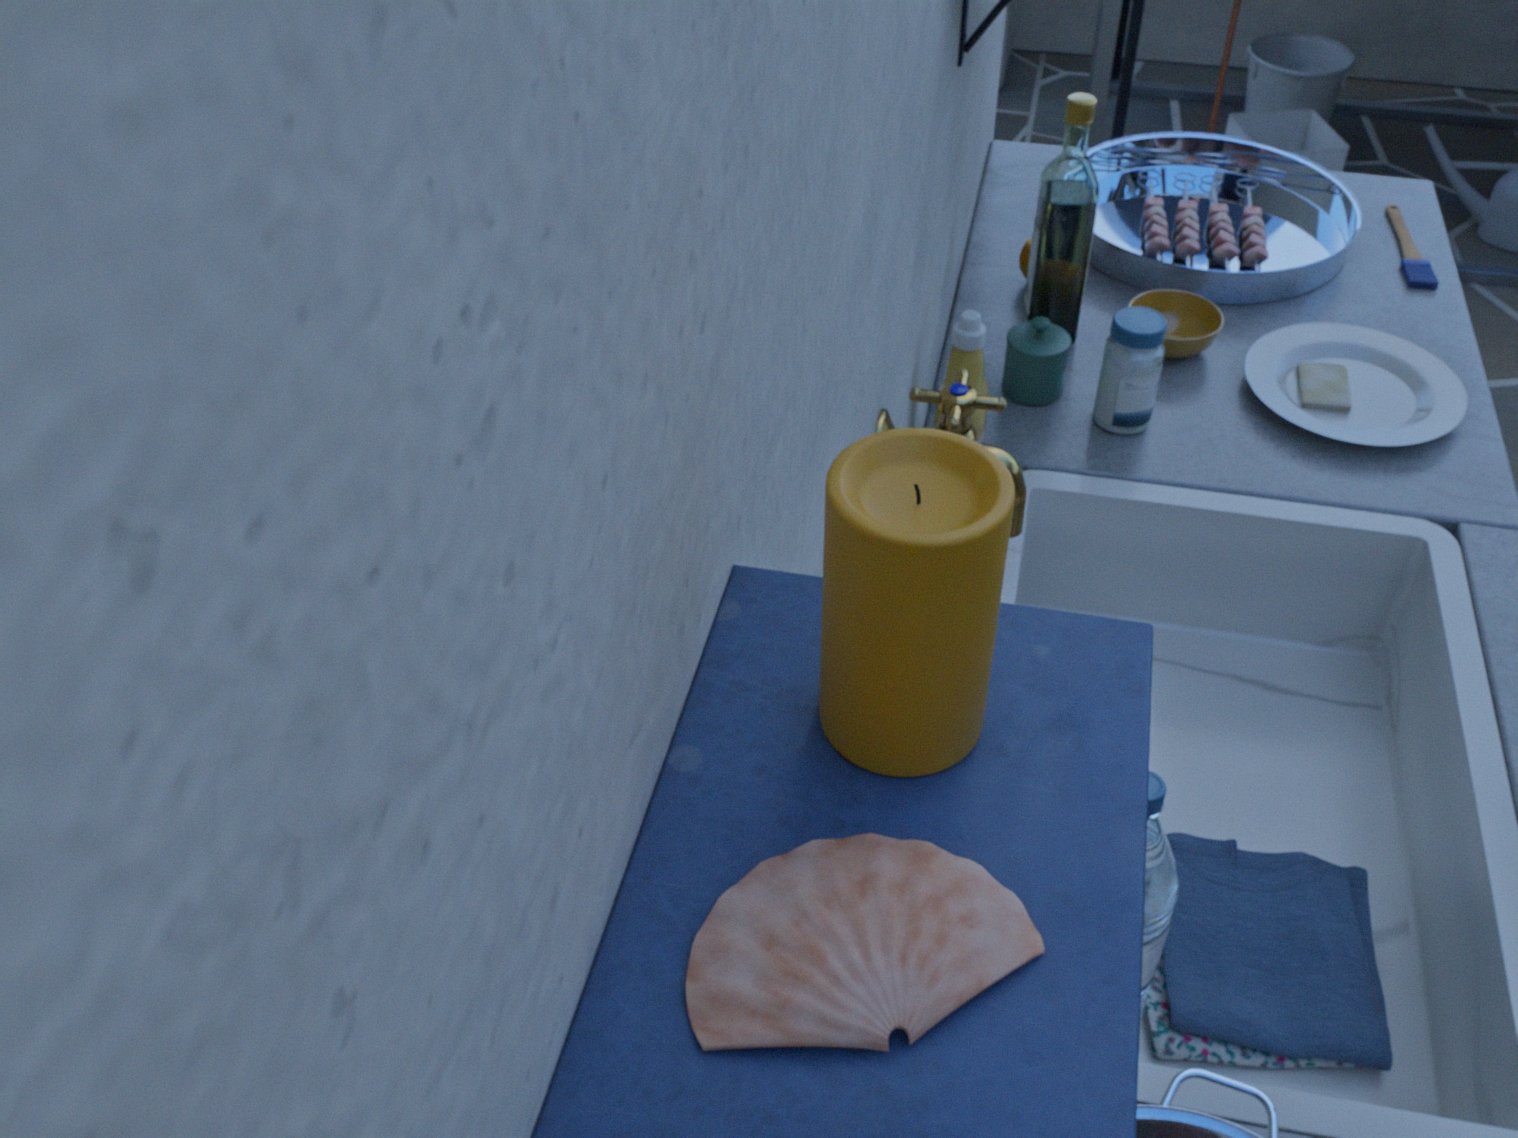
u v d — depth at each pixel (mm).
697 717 527
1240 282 1713
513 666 338
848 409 895
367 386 243
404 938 294
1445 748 1270
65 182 161
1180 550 1498
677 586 496
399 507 263
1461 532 1422
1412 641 1420
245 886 226
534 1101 408
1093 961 448
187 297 188
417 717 285
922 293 1311
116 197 171
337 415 234
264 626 220
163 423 187
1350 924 1250
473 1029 346
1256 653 1535
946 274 1585
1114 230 1873
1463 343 1671
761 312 575
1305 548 1460
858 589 453
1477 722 1235
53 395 165
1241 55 4375
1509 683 1266
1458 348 1663
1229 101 4200
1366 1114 972
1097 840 483
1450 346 1666
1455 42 4206
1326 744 1439
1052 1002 438
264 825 229
